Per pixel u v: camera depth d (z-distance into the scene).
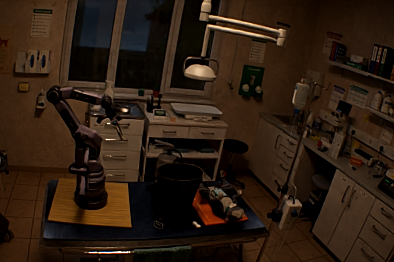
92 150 1.573
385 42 2.727
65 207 1.601
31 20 2.656
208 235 1.677
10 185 2.861
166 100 3.461
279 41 1.565
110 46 3.155
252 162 4.130
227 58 3.559
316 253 2.748
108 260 2.127
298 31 3.737
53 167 3.309
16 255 2.010
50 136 3.180
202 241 1.685
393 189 2.120
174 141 3.525
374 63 2.643
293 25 3.681
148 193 1.968
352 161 2.738
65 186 1.801
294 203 1.865
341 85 3.376
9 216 2.409
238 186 3.897
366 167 2.709
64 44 2.965
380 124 2.808
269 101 3.977
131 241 1.522
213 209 1.895
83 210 1.620
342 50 3.217
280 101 4.038
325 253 2.755
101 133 2.837
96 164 1.606
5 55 2.679
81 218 1.548
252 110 3.939
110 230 1.537
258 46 3.630
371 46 2.913
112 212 1.668
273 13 3.529
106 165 2.972
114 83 3.321
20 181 2.985
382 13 2.733
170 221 1.707
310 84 3.766
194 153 3.431
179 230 1.660
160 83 3.533
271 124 3.759
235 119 3.903
